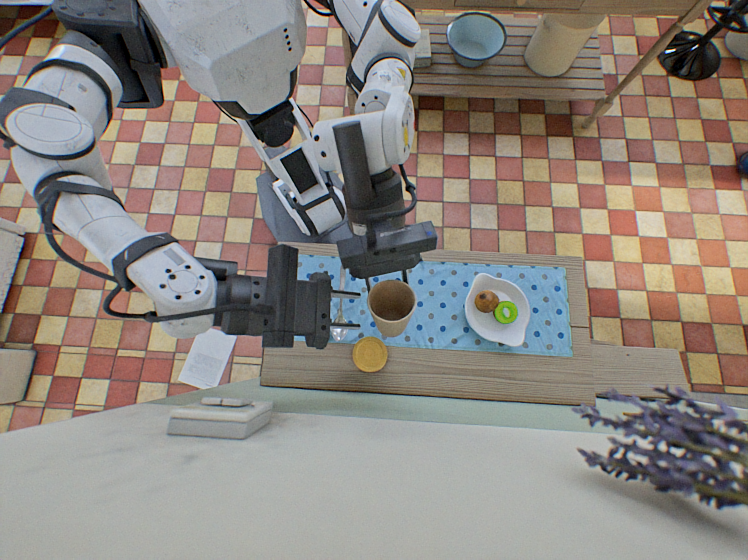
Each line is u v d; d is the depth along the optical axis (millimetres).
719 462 206
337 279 792
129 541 151
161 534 158
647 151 1814
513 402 725
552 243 1702
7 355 1484
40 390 1581
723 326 1589
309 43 2029
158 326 1642
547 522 192
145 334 1634
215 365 1593
